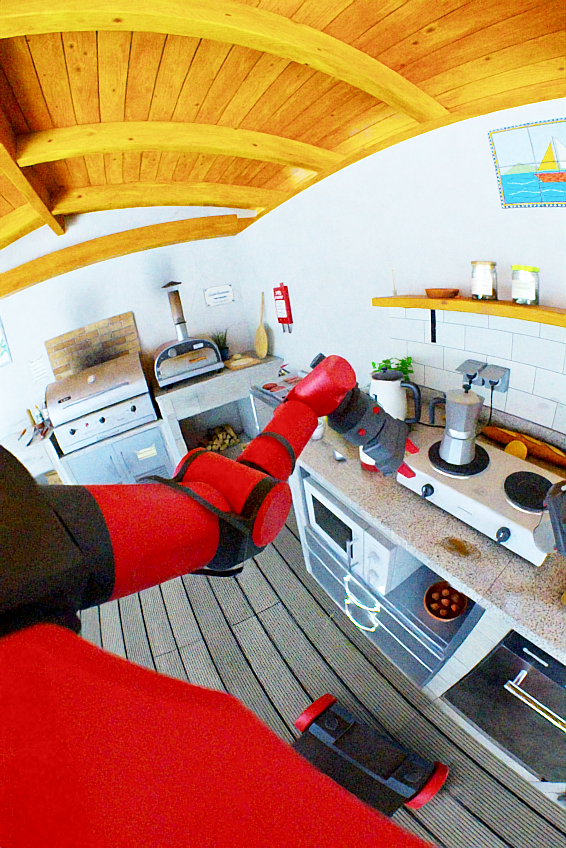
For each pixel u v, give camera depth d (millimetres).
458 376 1062
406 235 1010
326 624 1223
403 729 672
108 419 1855
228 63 526
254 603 1383
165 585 1514
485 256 770
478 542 552
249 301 2612
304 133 1123
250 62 535
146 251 2109
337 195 1212
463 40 291
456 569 507
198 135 962
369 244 1199
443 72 484
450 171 702
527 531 460
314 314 1803
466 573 491
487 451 730
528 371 786
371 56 484
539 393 771
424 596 783
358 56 471
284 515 328
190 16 224
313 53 423
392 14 262
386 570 775
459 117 617
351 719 658
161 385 2033
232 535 258
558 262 557
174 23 233
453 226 817
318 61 462
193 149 1015
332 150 1315
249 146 1109
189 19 231
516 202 571
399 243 1058
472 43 290
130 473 1998
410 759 464
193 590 1479
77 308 1957
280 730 747
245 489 291
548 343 688
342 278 1454
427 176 787
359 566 926
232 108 846
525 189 521
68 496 143
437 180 765
